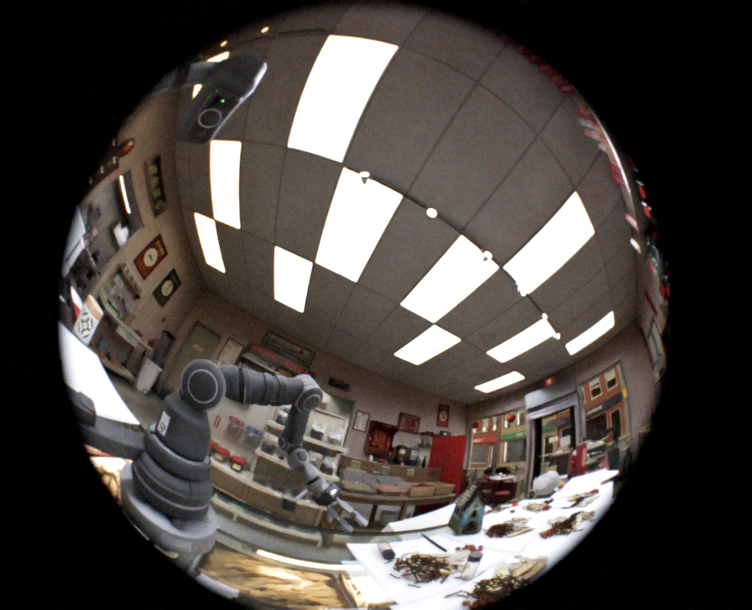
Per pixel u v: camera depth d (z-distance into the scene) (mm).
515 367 2802
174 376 2422
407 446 3407
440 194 1252
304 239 1962
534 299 1640
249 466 1190
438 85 535
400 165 1157
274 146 1134
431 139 920
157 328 2113
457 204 1266
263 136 1040
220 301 3663
